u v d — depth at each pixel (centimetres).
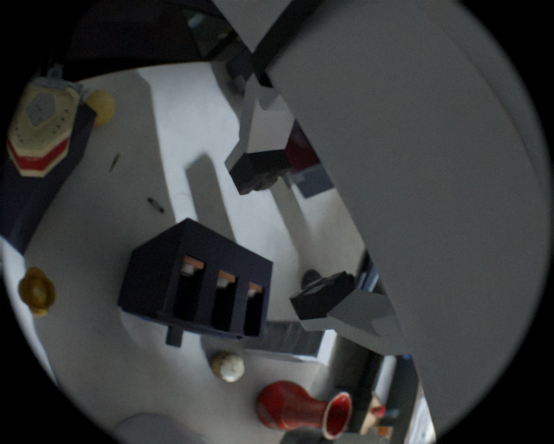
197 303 18.2
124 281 26.8
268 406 31.8
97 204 27.5
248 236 47.9
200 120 46.8
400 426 146.8
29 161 12.7
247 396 34.8
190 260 19.2
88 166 27.4
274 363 42.0
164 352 28.2
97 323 22.7
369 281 45.0
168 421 22.1
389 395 190.8
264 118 7.9
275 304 47.6
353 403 205.3
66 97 14.2
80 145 21.8
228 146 51.0
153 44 71.4
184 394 27.3
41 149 11.8
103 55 54.0
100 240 26.7
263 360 40.4
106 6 54.3
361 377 234.8
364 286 46.1
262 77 6.4
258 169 8.4
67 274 21.7
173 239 20.1
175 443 17.0
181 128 42.6
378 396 168.4
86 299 22.7
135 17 65.8
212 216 42.7
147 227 32.8
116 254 28.0
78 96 14.8
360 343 6.5
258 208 52.4
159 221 34.7
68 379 16.1
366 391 212.9
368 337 6.2
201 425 26.4
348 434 68.9
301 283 55.7
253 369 38.1
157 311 16.3
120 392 20.7
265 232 51.8
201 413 27.5
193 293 19.3
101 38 53.3
